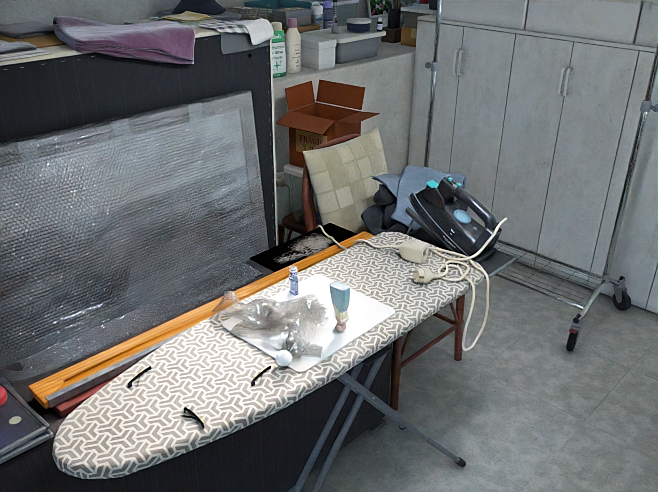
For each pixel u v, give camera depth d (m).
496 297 3.316
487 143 3.527
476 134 3.556
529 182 3.429
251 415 1.288
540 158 3.340
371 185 2.601
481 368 2.799
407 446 2.386
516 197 3.513
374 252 1.894
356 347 1.481
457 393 2.652
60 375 1.529
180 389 1.345
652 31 2.807
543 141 3.298
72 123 1.766
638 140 2.671
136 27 1.896
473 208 1.901
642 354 2.901
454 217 1.948
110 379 1.551
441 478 2.253
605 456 2.353
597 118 3.071
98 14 3.381
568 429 2.474
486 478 2.255
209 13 3.434
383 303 1.649
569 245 3.389
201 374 1.389
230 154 2.130
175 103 1.983
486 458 2.338
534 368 2.803
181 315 1.834
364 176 2.574
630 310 3.221
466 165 3.667
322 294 1.676
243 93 2.113
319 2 4.016
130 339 1.660
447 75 3.560
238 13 3.529
